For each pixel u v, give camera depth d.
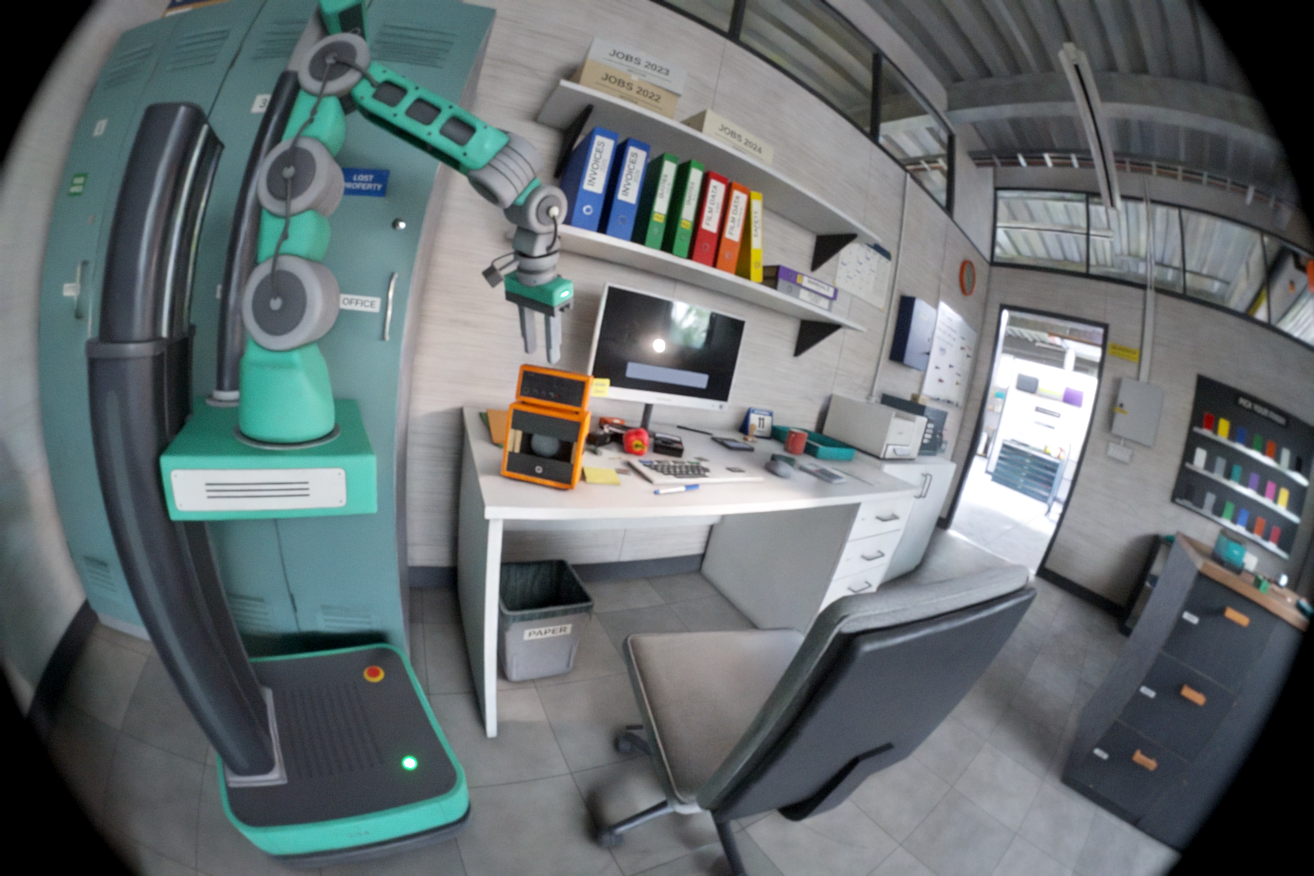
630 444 1.165
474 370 1.328
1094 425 2.044
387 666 0.751
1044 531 3.571
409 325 0.860
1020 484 5.654
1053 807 0.470
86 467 0.371
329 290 0.414
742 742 0.379
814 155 1.712
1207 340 1.031
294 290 0.358
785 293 1.450
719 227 1.300
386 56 0.559
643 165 1.099
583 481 0.916
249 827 0.217
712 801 0.413
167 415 0.274
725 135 1.193
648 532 1.831
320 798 0.366
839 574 1.356
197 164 0.232
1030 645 1.447
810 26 2.071
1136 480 1.652
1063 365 7.791
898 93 2.536
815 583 1.405
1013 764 0.738
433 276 1.186
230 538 0.653
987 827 0.526
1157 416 1.469
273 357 0.369
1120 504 1.759
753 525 1.733
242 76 0.399
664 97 1.069
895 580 2.179
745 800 0.370
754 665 0.790
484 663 0.819
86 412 0.361
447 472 1.369
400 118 0.375
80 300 0.295
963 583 0.367
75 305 0.274
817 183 1.761
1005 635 0.398
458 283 1.229
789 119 1.598
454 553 1.450
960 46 1.634
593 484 0.912
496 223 1.228
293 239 0.351
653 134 1.176
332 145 0.363
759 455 1.494
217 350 0.417
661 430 1.580
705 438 1.596
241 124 0.450
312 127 0.319
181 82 0.297
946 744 0.923
